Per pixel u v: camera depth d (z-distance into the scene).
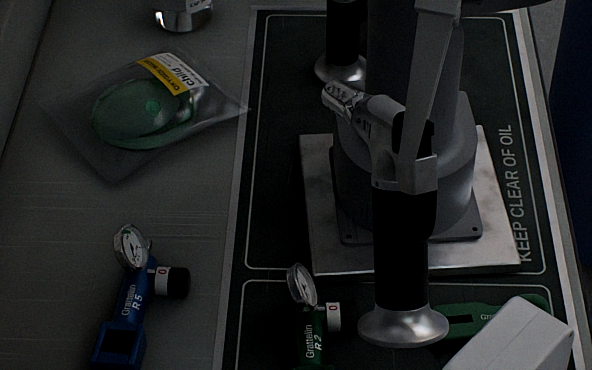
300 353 0.909
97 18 1.281
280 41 1.247
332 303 0.946
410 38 0.880
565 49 2.039
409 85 0.658
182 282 0.965
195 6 1.237
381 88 0.930
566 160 2.122
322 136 1.112
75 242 1.030
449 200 0.987
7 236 1.036
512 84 1.191
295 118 1.153
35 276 1.001
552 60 2.683
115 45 1.244
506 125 1.144
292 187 1.080
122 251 0.937
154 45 1.244
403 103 0.928
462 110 1.024
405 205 0.689
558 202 1.065
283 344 0.945
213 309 0.973
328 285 0.991
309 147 1.101
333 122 1.051
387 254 0.706
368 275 0.988
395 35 0.883
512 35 1.254
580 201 2.132
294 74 1.205
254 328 0.957
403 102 0.927
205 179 1.090
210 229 1.041
